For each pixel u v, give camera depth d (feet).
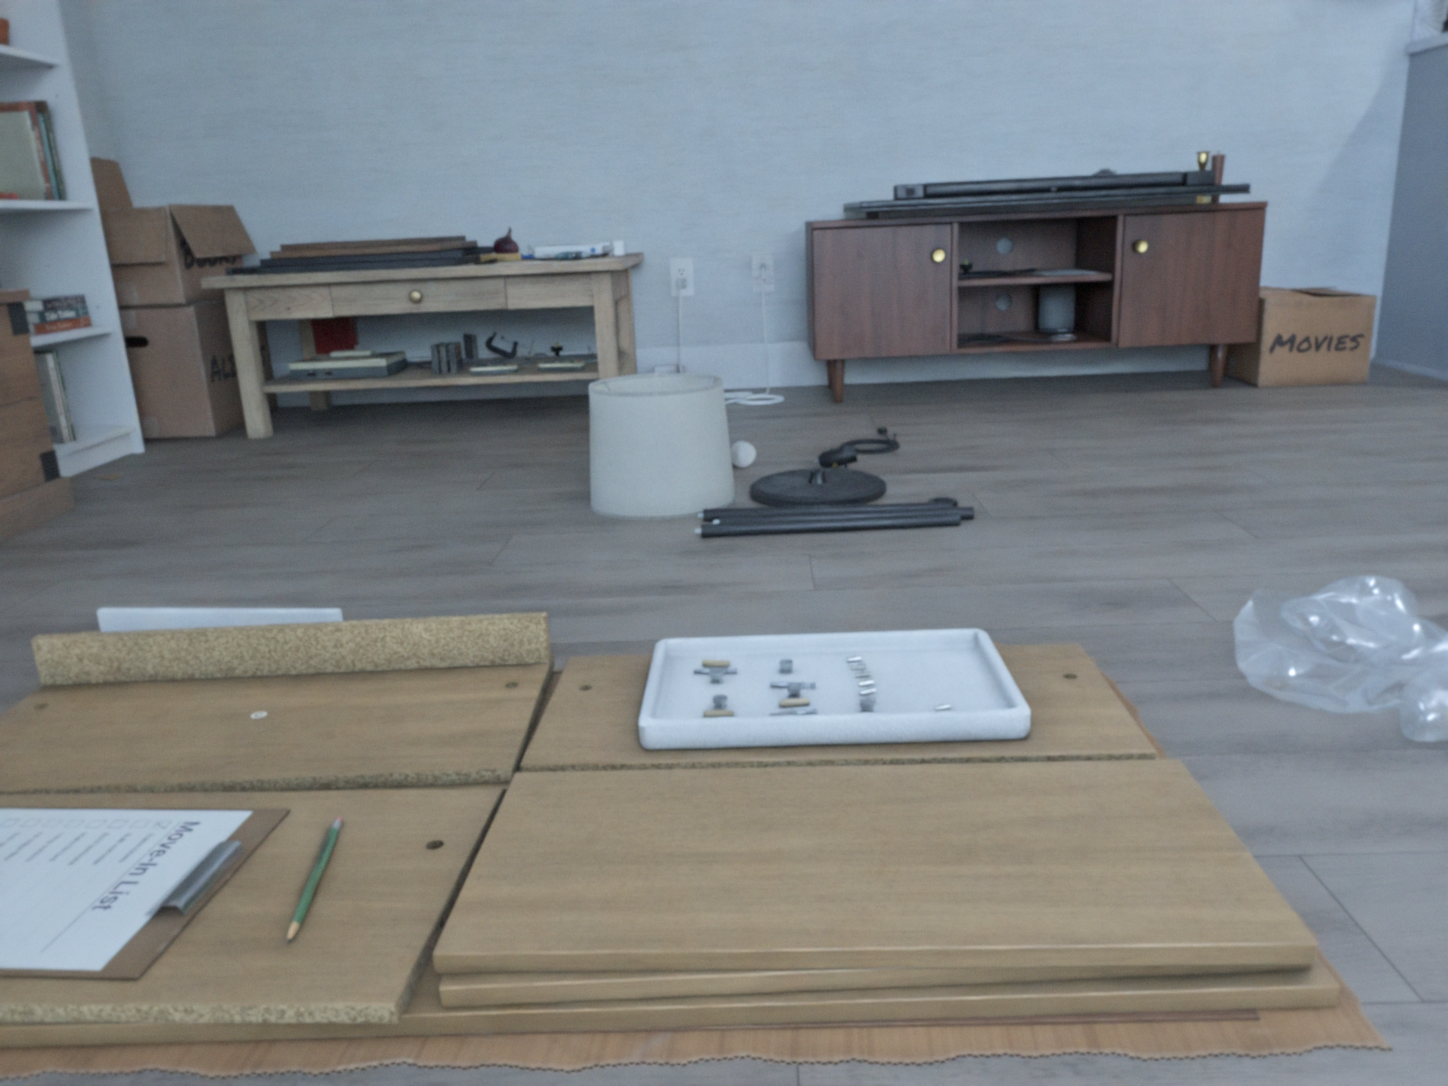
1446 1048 2.337
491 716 3.827
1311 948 2.405
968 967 2.467
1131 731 3.508
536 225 11.317
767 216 11.237
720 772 3.257
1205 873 2.666
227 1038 2.487
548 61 10.886
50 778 3.527
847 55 10.805
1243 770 3.498
